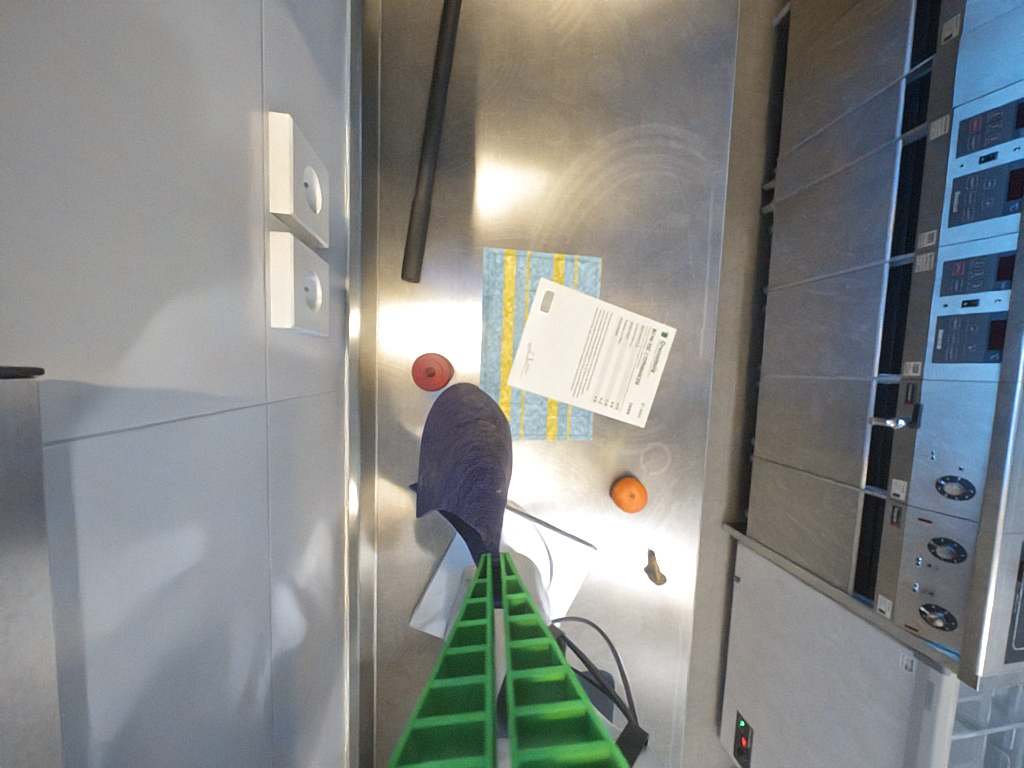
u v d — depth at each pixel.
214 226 0.221
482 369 0.607
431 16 0.555
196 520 0.211
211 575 0.225
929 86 1.025
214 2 0.215
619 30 0.604
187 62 0.195
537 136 0.596
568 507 0.657
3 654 0.100
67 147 0.137
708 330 0.676
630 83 0.614
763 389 1.539
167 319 0.187
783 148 1.467
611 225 0.629
